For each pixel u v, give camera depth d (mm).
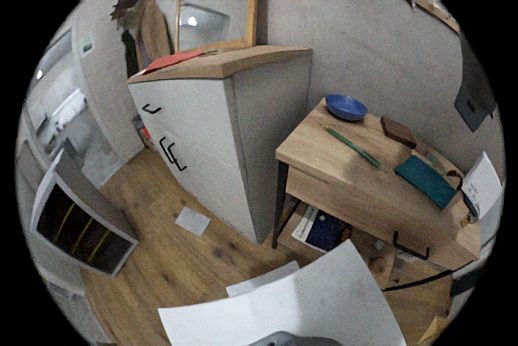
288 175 321
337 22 262
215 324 131
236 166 325
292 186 338
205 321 132
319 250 647
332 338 101
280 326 129
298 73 361
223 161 353
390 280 580
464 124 136
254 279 739
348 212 279
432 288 342
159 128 523
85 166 1568
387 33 193
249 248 883
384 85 310
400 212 182
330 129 310
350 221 292
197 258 832
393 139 299
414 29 118
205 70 184
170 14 476
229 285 722
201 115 276
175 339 98
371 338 77
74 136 1626
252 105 266
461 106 63
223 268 795
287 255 840
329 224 723
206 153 378
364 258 541
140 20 462
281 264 804
